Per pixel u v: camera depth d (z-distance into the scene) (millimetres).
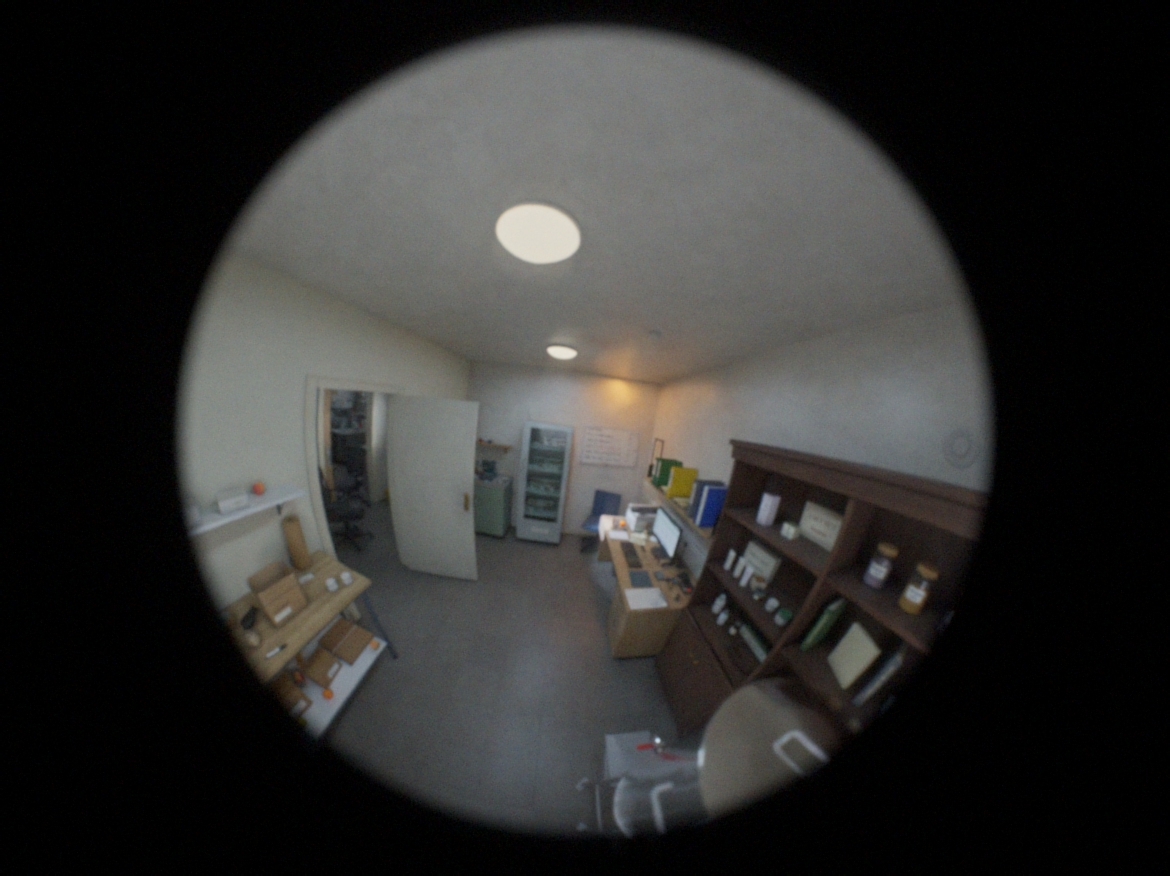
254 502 336
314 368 779
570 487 3438
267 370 444
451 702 675
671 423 2777
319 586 555
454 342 2129
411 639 1046
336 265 515
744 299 753
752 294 696
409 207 374
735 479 1080
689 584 1467
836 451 669
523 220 479
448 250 648
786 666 484
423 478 1812
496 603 1784
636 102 135
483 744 451
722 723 135
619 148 256
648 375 2861
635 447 3420
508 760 385
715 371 1859
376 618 788
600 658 1318
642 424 3403
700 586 1143
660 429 3134
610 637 1467
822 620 372
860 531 408
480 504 2885
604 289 961
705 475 1860
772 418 1144
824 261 349
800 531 735
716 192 315
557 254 638
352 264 557
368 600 774
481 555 2510
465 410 1851
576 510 3479
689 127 165
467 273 842
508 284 968
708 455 1861
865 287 320
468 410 1857
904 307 243
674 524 1829
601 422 3370
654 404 3385
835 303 486
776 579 825
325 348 832
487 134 204
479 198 410
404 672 741
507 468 3355
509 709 755
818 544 610
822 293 482
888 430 404
